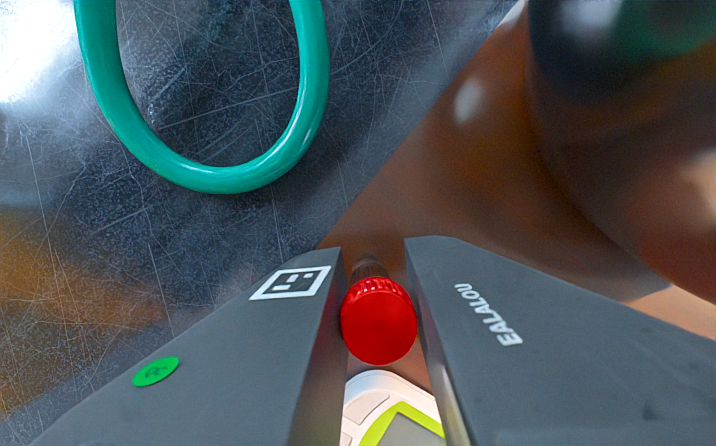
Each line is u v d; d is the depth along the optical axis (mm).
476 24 171
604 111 93
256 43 169
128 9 167
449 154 168
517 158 169
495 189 169
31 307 166
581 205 130
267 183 160
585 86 96
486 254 74
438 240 88
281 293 68
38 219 167
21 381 166
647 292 171
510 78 169
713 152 72
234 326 57
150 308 168
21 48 166
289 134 151
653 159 86
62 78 167
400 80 170
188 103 168
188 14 168
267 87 169
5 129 166
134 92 167
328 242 167
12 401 166
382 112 170
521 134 169
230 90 169
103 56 138
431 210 168
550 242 170
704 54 66
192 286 168
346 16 170
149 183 168
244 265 169
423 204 168
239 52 169
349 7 170
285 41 169
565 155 116
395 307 68
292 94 169
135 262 168
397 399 147
